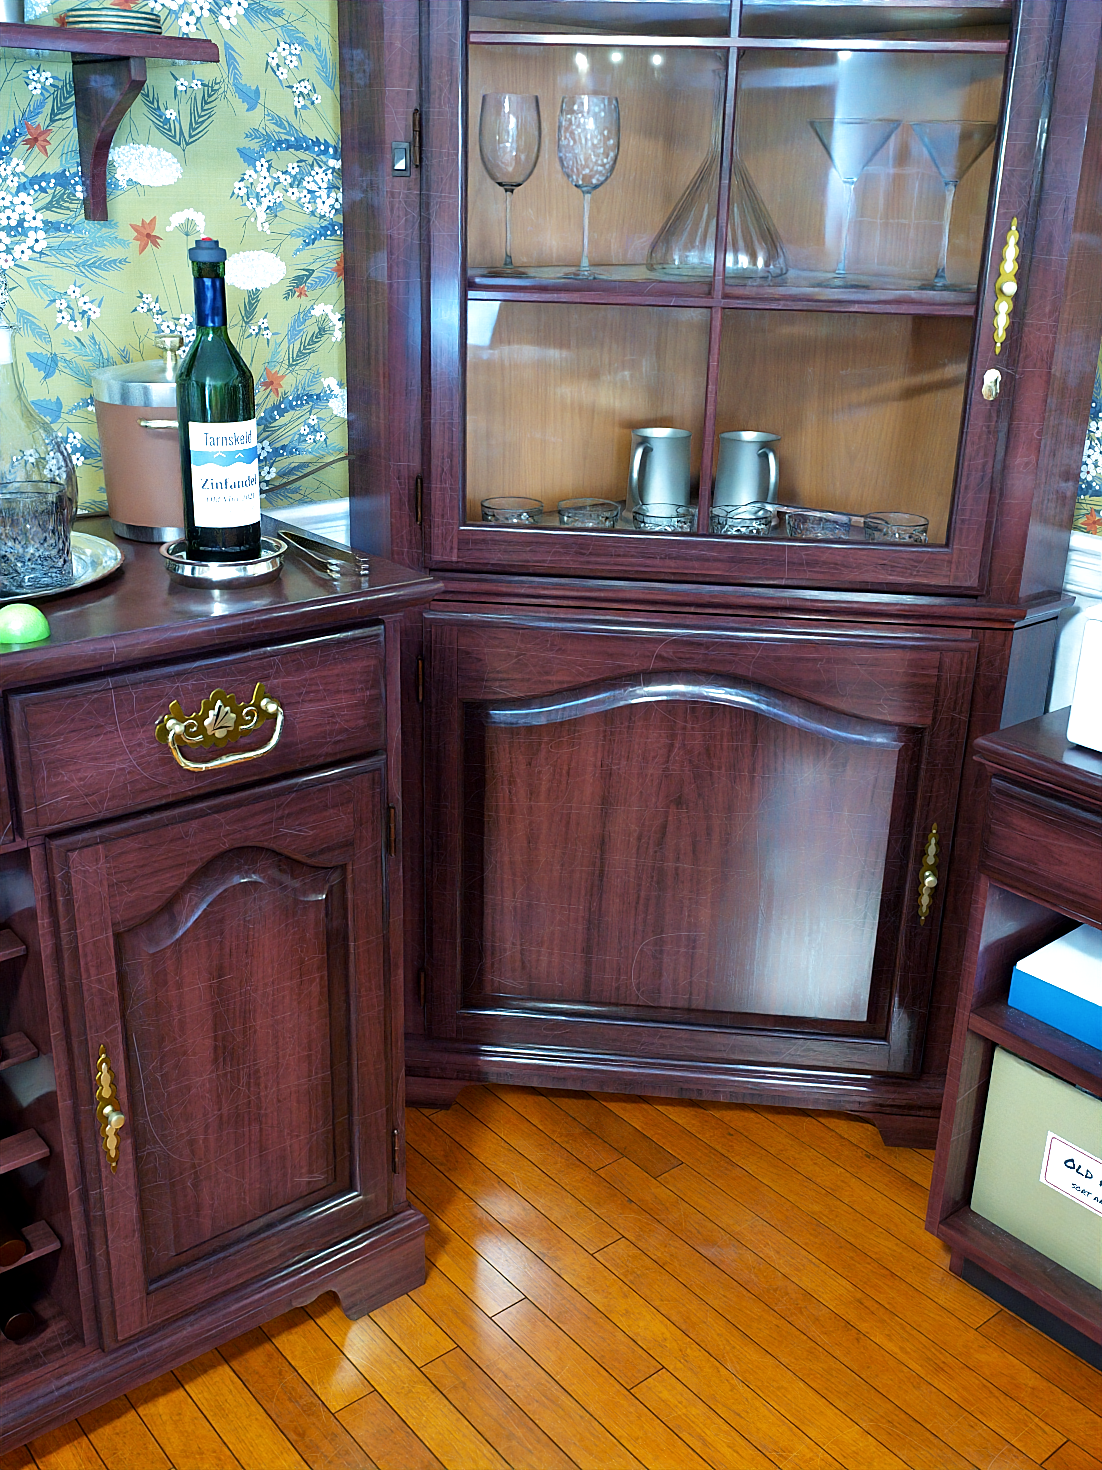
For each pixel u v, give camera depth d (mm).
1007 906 1661
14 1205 1654
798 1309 1810
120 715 1332
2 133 1566
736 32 1611
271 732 1442
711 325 1724
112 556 1502
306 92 1770
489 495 2070
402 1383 1685
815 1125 2164
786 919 1985
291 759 1467
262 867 1493
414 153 1686
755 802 1929
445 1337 1753
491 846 1991
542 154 1958
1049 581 1853
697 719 1896
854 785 1906
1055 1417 1661
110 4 1597
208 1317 1626
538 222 1986
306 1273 1698
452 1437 1615
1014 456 1758
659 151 2083
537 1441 1612
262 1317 1676
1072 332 1724
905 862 1948
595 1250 1901
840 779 1905
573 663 1885
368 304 1801
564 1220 1954
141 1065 1471
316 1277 1706
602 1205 1984
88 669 1318
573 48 1940
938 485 1984
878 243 1978
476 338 1977
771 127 2077
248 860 1481
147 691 1343
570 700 1913
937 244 1907
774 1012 2037
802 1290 1842
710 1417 1649
